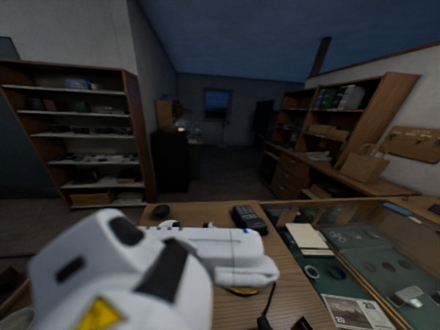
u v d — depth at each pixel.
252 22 1.588
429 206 0.846
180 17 1.569
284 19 1.508
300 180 1.684
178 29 1.815
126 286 0.077
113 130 1.460
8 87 1.107
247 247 0.159
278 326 0.340
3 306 0.461
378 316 0.366
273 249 0.529
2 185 1.769
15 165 1.670
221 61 2.944
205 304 0.092
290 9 1.357
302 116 2.162
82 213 1.694
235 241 0.178
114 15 1.173
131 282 0.080
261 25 1.635
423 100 1.023
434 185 0.973
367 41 1.856
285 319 0.352
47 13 1.125
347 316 0.363
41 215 1.633
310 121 1.749
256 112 4.105
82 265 0.091
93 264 0.091
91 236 0.099
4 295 0.515
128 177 1.679
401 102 1.115
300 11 1.376
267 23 1.592
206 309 0.091
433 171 0.978
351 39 1.829
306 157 1.693
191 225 0.617
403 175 1.118
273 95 4.691
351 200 0.867
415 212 0.785
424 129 1.003
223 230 0.205
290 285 0.422
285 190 1.951
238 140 5.323
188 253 0.116
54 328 0.060
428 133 0.985
